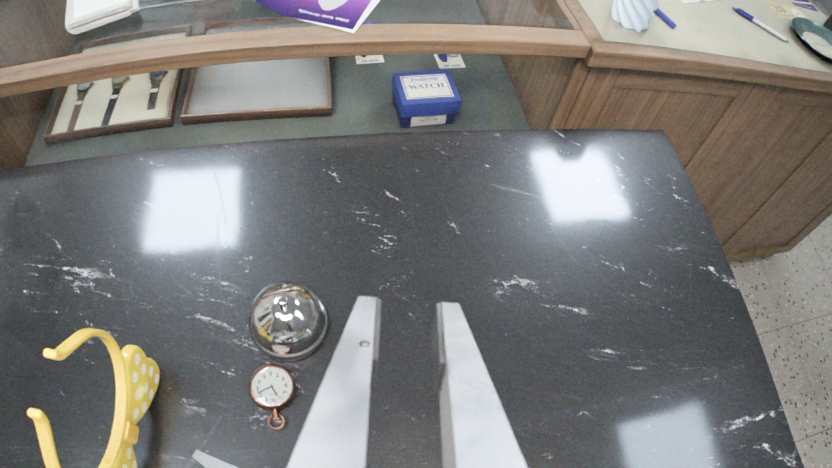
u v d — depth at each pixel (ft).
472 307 1.858
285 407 1.593
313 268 1.878
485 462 0.443
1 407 1.416
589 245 2.060
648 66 2.378
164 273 1.797
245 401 1.586
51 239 1.807
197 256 1.851
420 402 1.651
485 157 2.258
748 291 5.237
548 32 2.285
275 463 1.489
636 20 2.361
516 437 1.612
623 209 2.186
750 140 3.206
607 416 1.672
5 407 1.419
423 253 1.961
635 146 2.418
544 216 2.116
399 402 1.644
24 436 1.380
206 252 1.865
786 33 2.812
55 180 1.964
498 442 0.465
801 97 2.816
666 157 2.406
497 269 1.955
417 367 1.716
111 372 1.566
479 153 2.267
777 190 3.893
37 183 1.945
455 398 0.512
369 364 0.544
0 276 1.683
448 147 2.267
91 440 1.425
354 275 1.881
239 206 1.991
